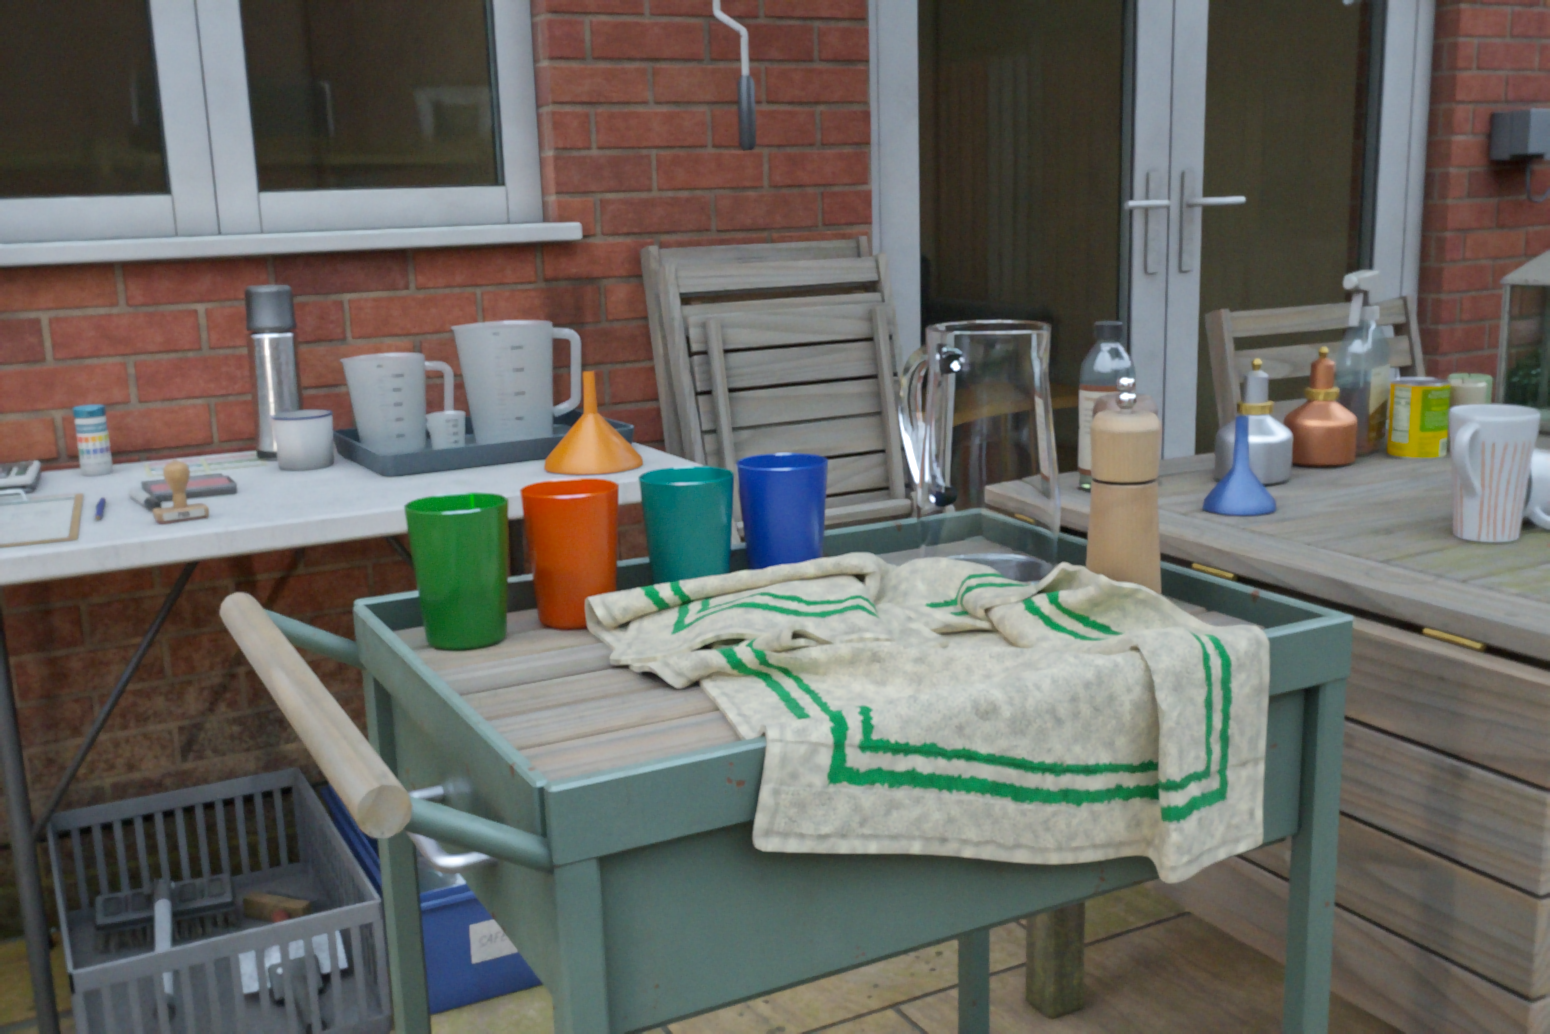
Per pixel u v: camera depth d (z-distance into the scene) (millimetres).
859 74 2864
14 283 2270
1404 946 1424
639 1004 849
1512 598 1384
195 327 2398
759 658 1005
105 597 2410
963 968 1508
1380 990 1457
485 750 870
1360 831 1453
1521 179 3771
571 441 2169
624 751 904
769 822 840
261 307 2294
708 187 2763
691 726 943
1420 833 1390
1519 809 1294
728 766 831
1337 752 1063
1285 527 1693
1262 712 1007
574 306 2683
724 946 869
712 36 2714
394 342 2550
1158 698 947
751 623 1057
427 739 1076
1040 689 919
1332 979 1510
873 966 2248
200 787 2492
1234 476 1772
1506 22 3647
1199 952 2260
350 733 822
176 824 2489
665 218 2734
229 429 2450
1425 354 3776
